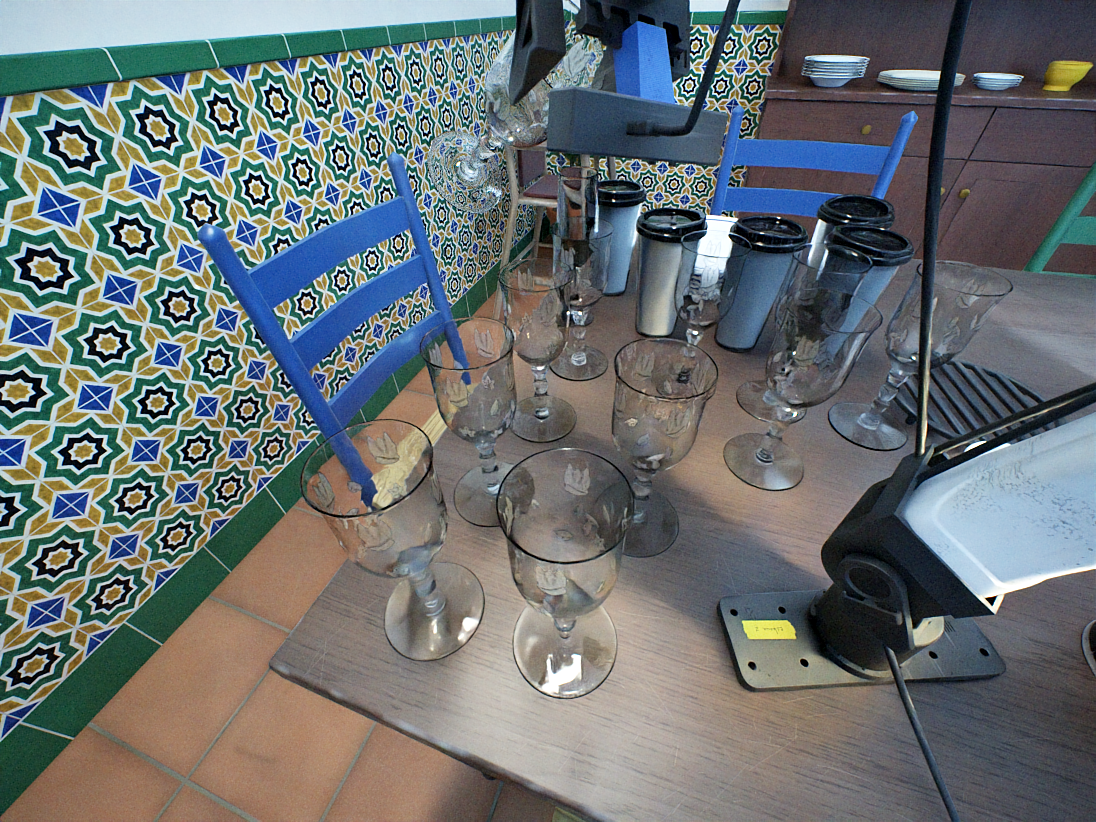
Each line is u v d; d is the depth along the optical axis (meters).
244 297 0.574
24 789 0.880
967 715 0.319
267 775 0.894
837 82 1.743
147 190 0.854
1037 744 0.306
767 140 1.077
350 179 1.304
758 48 2.021
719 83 2.147
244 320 1.095
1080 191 0.940
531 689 0.335
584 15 0.245
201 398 1.038
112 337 0.854
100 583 0.927
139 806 0.862
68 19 0.716
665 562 0.409
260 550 1.263
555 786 0.293
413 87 1.464
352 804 0.860
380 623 0.372
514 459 0.503
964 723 0.316
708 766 0.300
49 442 0.801
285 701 0.989
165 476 1.001
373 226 0.770
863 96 1.667
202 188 0.943
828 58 1.806
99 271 0.814
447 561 0.413
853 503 0.453
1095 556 0.195
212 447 1.090
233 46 0.931
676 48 0.281
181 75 0.865
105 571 0.930
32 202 0.716
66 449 0.826
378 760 0.909
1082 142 1.570
